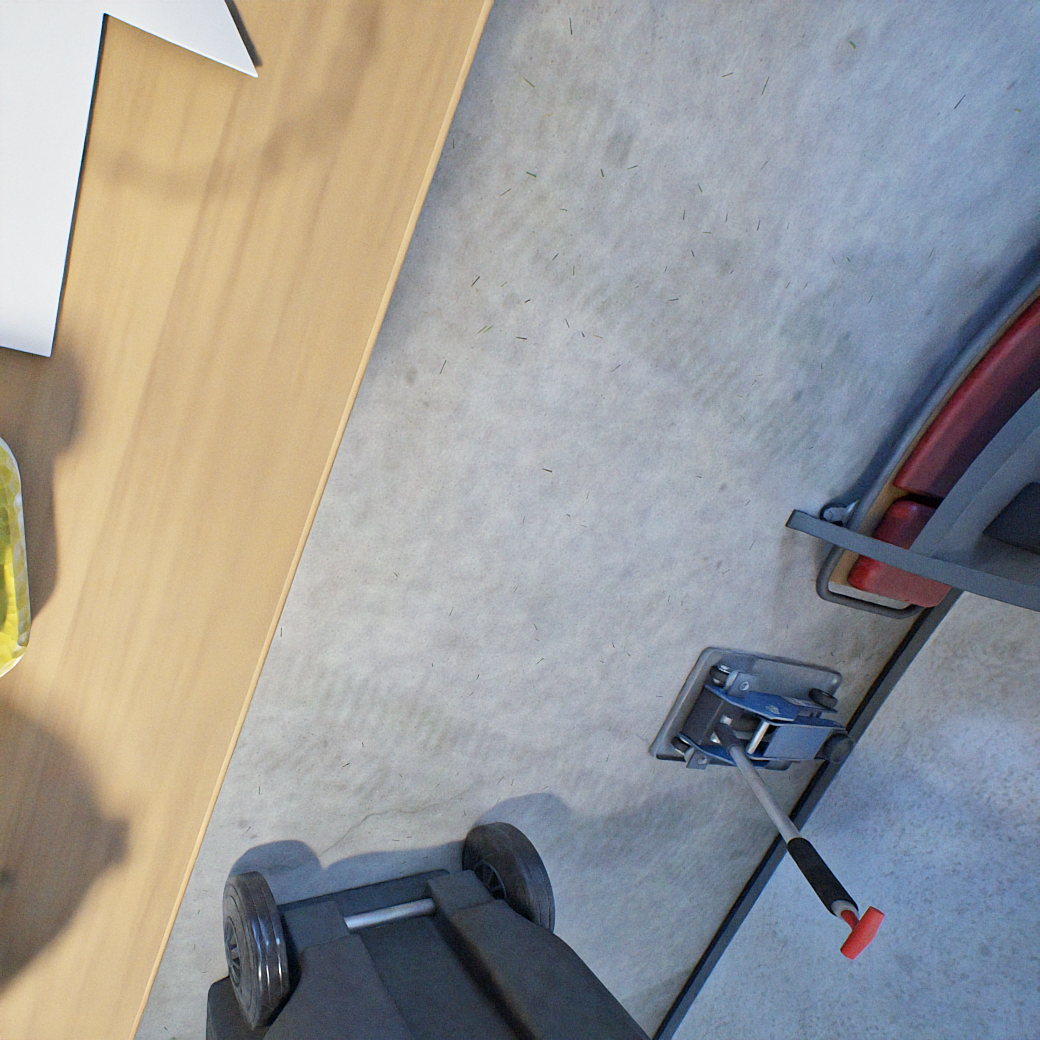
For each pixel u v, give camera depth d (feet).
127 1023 0.902
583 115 3.535
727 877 6.759
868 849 6.125
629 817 5.876
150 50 0.528
